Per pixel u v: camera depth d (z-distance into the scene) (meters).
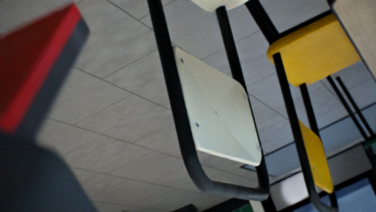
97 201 4.689
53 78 0.143
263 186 1.442
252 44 3.201
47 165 0.108
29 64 0.140
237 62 1.518
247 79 3.598
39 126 0.131
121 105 3.293
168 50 1.174
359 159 6.039
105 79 2.962
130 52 2.814
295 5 2.981
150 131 3.782
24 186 0.103
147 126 3.692
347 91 4.085
